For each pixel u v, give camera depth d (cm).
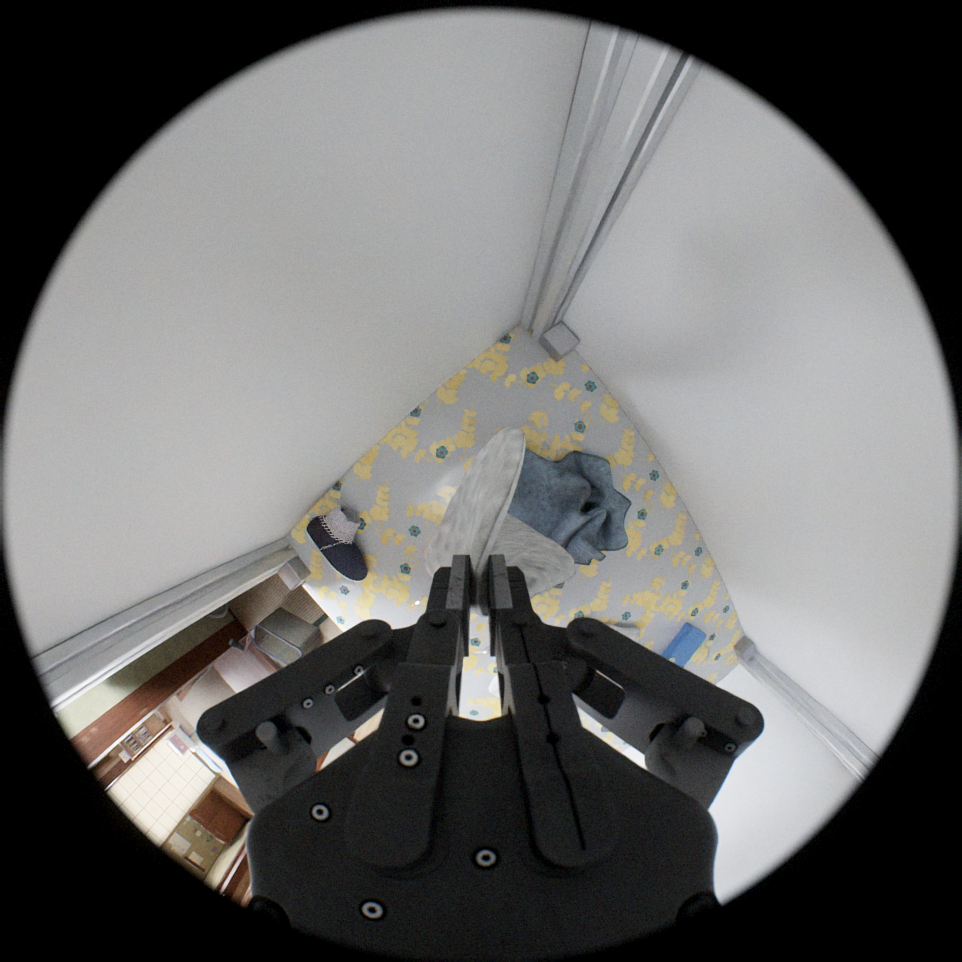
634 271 19.7
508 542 22.5
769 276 9.6
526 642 7.1
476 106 6.1
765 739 27.3
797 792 13.1
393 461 43.8
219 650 119.0
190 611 22.2
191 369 9.3
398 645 7.6
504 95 5.8
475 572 10.8
